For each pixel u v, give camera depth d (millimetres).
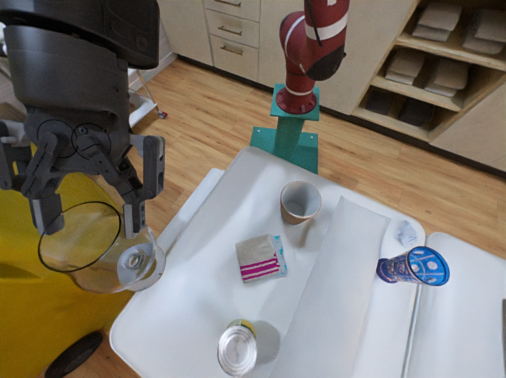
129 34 159
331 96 1434
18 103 1199
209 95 1761
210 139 1529
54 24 131
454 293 488
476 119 1104
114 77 158
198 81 1854
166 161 1442
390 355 437
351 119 1557
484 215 1210
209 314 477
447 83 1125
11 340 548
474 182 1315
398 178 1340
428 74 1269
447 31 987
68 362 791
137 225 197
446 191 1289
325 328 356
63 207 621
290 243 550
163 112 1590
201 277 515
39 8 121
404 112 1400
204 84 1832
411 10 927
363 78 1236
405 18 957
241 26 1376
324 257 446
